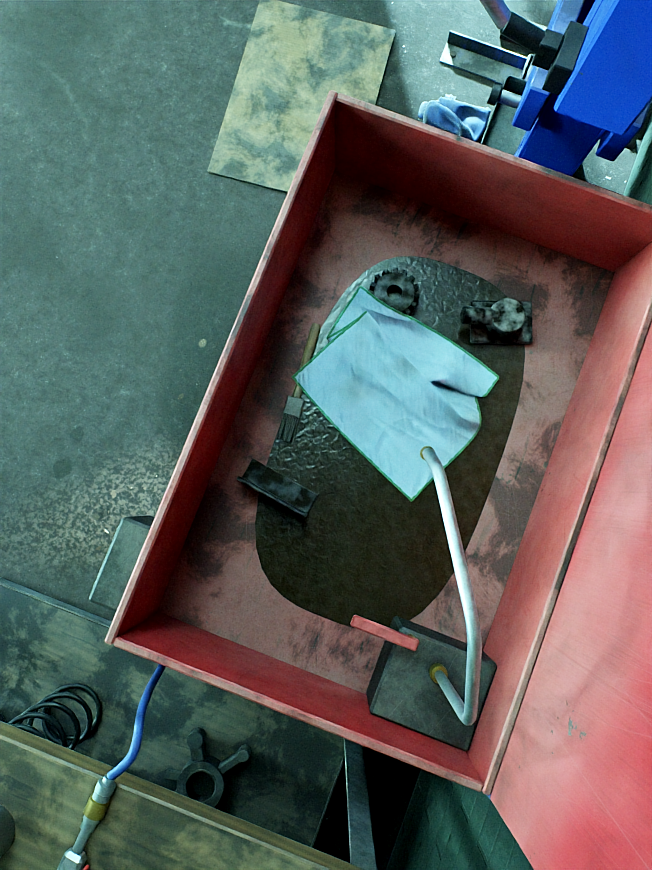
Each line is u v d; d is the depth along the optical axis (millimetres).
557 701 735
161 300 1806
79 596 1721
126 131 1858
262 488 1043
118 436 1766
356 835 972
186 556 1042
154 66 1879
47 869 824
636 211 904
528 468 1058
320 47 1881
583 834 599
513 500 1052
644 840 520
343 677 1023
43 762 837
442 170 986
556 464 1012
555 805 661
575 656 734
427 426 1063
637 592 662
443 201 1074
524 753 764
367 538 1045
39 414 1772
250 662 949
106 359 1788
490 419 1066
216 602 1035
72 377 1783
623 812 557
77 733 1362
